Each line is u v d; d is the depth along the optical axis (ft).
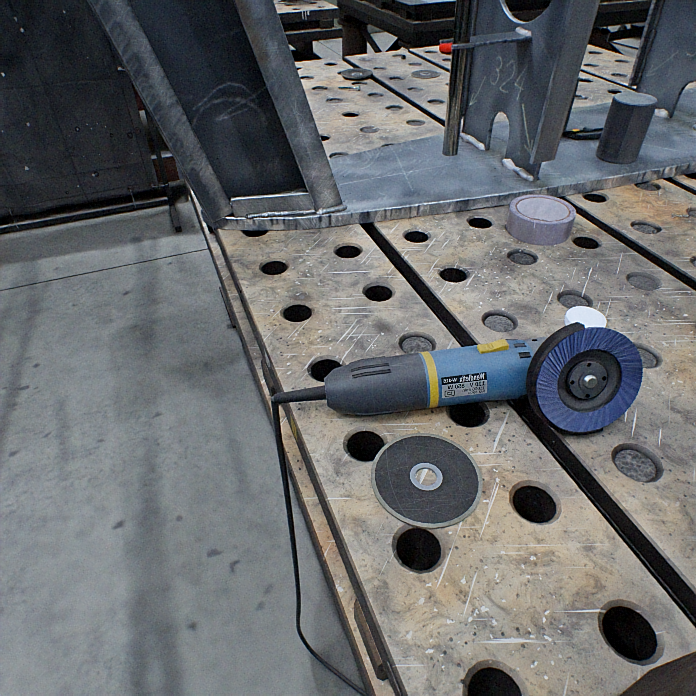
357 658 1.644
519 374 1.853
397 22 9.207
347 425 1.921
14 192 7.797
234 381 5.794
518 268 2.675
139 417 5.425
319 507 1.983
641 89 4.221
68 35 6.955
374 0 10.035
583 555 1.537
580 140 3.745
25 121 7.350
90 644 3.803
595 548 1.552
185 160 2.693
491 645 1.360
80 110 7.526
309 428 1.913
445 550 1.558
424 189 3.194
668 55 3.940
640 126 3.262
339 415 1.958
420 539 1.667
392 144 3.981
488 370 1.848
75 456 5.066
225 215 2.960
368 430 1.915
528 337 2.271
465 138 3.768
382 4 9.650
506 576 1.494
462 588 1.471
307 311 2.508
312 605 3.981
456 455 1.800
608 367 1.796
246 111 2.785
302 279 2.635
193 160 2.707
